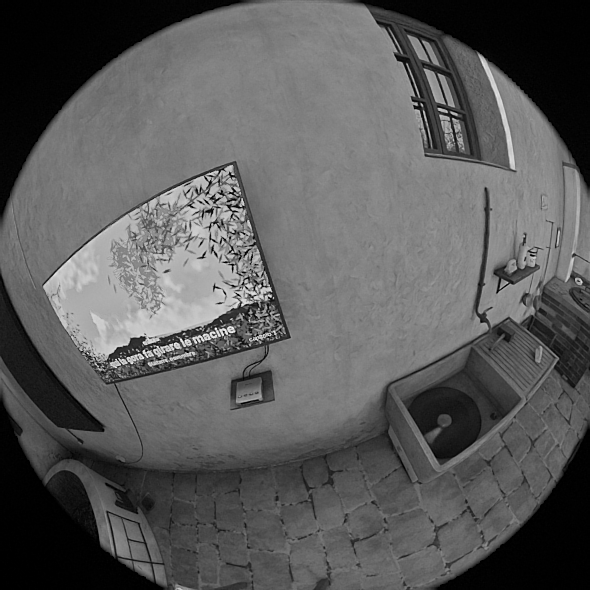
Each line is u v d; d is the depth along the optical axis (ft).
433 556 1.524
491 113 1.634
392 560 1.869
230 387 3.118
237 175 1.576
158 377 2.790
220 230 1.790
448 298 3.085
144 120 1.165
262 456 4.634
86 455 4.482
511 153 1.835
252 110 1.433
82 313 1.778
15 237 0.918
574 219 2.244
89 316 1.827
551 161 1.718
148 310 2.002
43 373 2.005
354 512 3.369
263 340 2.471
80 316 1.785
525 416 3.294
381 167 1.935
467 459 3.420
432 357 3.800
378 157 1.870
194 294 2.037
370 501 3.533
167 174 1.583
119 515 2.175
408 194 2.133
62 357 2.203
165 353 2.313
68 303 1.650
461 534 1.697
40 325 1.783
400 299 2.874
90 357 2.097
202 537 2.895
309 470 4.720
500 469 2.590
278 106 1.451
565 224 2.812
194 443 3.926
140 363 2.316
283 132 1.619
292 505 3.858
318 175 1.910
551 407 2.782
